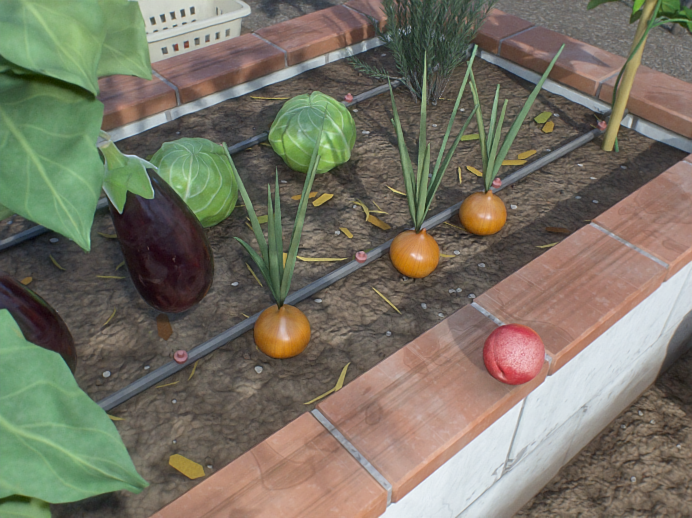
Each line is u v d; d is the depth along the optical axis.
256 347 0.884
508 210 1.117
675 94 1.286
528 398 0.832
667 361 1.286
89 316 0.932
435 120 1.337
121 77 1.325
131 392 0.814
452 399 0.749
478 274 0.997
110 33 0.409
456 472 0.793
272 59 1.405
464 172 1.197
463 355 0.797
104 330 0.911
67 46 0.363
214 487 0.667
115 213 0.581
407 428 0.721
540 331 0.827
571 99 1.399
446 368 0.782
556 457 1.091
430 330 0.827
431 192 0.900
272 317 0.843
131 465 0.383
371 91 1.384
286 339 0.837
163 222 0.587
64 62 0.359
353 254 1.031
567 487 1.152
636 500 1.135
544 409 0.894
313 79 1.462
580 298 0.871
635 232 0.972
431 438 0.711
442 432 0.717
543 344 0.745
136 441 0.782
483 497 0.929
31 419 0.370
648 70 1.360
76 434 0.378
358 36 1.530
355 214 1.105
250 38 1.465
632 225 0.984
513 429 0.854
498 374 0.737
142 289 0.625
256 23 2.622
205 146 1.030
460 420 0.729
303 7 2.746
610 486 1.154
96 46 0.369
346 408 0.739
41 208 0.381
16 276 0.988
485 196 1.028
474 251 1.041
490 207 1.025
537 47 1.438
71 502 0.726
